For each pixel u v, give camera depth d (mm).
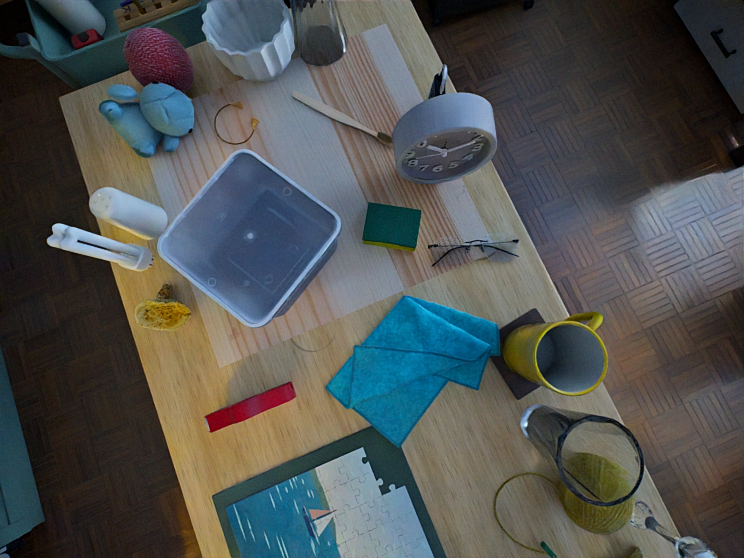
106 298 1206
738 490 1080
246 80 489
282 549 398
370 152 470
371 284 445
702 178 1225
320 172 468
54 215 1253
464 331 425
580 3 1333
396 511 401
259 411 389
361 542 397
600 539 399
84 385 1166
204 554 405
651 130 1254
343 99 482
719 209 1208
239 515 404
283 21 416
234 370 434
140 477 1121
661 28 1311
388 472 409
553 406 421
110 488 1118
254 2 447
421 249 450
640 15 1320
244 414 380
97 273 1219
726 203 1210
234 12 451
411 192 461
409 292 444
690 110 1262
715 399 1119
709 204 1211
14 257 1234
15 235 1245
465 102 335
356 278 446
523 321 427
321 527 400
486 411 421
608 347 1149
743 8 1108
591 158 1243
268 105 483
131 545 1092
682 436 1106
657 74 1285
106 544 1095
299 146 474
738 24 1144
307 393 429
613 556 396
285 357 435
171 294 450
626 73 1288
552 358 414
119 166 476
